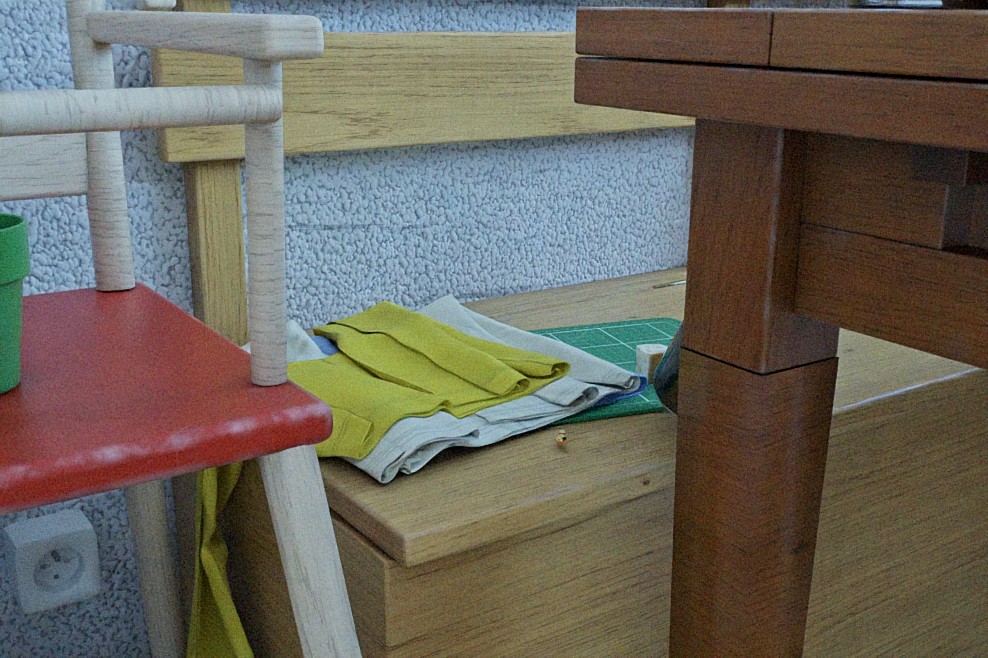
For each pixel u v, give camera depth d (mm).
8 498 465
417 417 743
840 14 435
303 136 928
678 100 516
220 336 655
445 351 870
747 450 577
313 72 920
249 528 834
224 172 917
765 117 474
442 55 986
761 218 544
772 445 579
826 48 442
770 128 530
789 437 585
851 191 520
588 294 1158
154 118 480
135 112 473
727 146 555
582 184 1178
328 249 1024
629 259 1243
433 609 675
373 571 661
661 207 1252
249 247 553
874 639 973
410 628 668
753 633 611
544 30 1104
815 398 590
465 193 1096
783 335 562
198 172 905
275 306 559
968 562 1036
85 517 933
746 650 611
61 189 729
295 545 548
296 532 547
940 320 491
